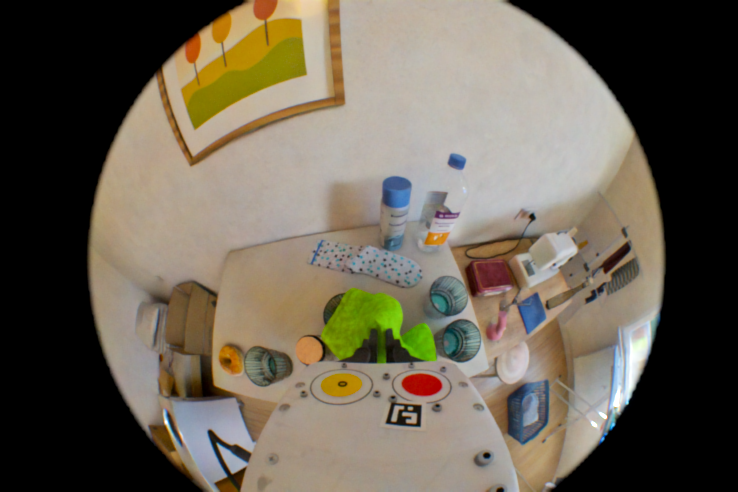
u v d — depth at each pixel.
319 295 0.392
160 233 0.256
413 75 0.169
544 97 0.119
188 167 0.179
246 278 0.411
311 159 0.303
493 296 0.585
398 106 0.229
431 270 0.426
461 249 0.708
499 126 0.248
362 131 0.271
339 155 0.311
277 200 0.372
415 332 0.258
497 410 0.755
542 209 0.555
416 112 0.242
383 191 0.308
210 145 0.168
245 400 0.792
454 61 0.129
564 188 0.412
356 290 0.307
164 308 0.562
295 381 0.064
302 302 0.381
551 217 0.628
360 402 0.052
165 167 0.127
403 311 0.372
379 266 0.429
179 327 0.480
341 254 0.448
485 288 0.533
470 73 0.146
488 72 0.130
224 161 0.226
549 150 0.267
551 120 0.171
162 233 0.263
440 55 0.122
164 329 0.490
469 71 0.142
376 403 0.051
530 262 0.538
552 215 0.610
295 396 0.052
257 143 0.229
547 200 0.494
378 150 0.315
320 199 0.405
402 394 0.057
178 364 0.508
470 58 0.113
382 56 0.133
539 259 0.459
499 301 0.571
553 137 0.218
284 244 0.475
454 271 0.423
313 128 0.244
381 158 0.334
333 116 0.231
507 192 0.456
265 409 0.790
